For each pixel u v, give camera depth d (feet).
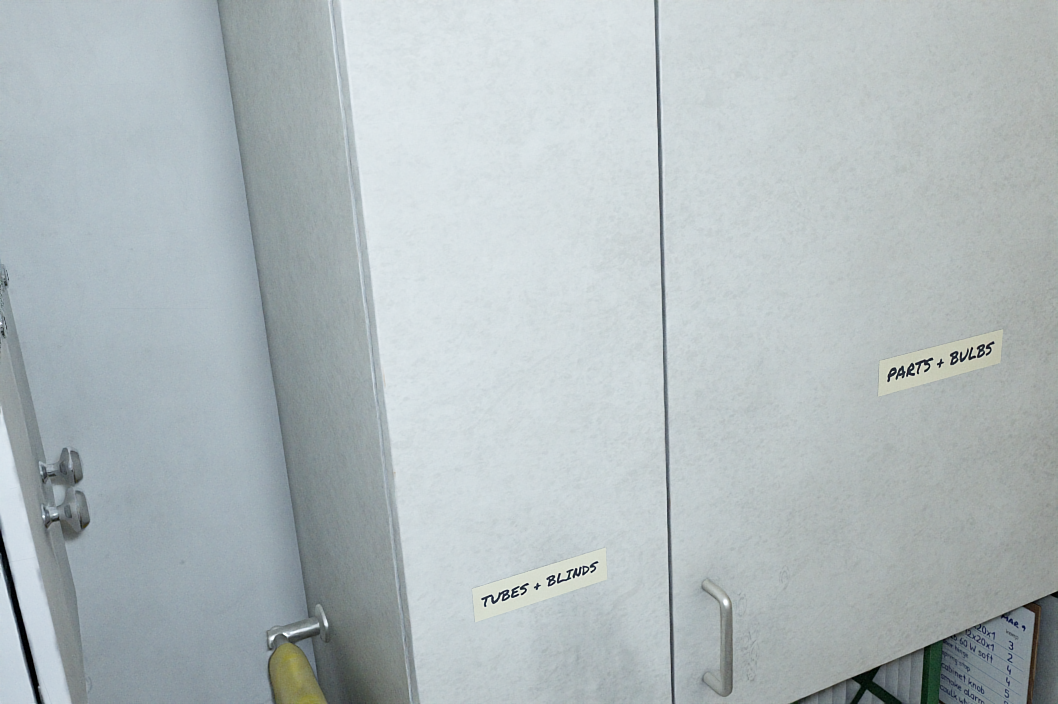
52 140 3.127
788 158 2.680
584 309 2.513
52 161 3.141
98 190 3.220
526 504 2.579
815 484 3.024
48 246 3.195
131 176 3.253
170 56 3.217
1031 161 3.098
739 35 2.518
